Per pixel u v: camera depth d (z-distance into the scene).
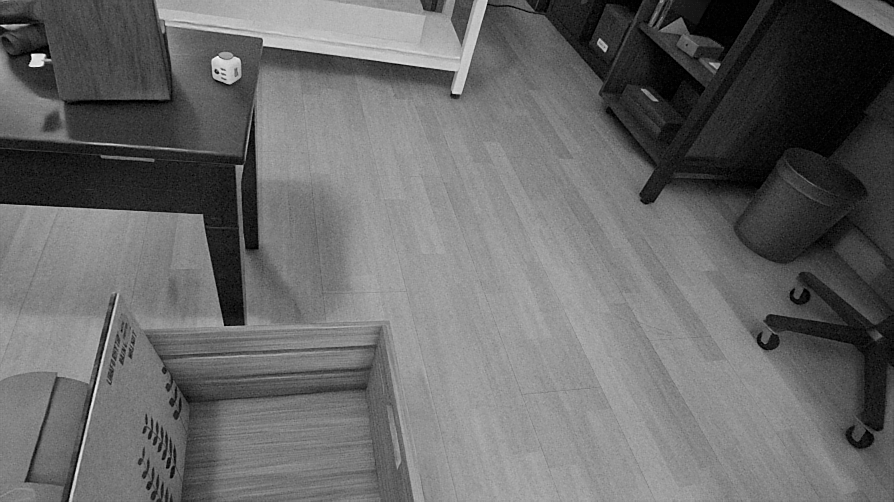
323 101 1.716
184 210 0.718
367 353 0.894
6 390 0.739
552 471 0.977
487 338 1.166
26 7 0.684
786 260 1.604
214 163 0.665
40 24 0.724
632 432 1.072
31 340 0.945
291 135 1.548
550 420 1.053
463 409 1.030
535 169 1.690
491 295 1.260
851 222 1.685
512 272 1.331
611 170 1.786
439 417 1.008
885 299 1.583
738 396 1.198
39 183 0.654
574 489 0.961
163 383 0.784
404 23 1.759
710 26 1.932
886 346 1.222
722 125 1.607
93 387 0.575
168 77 0.693
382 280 1.222
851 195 1.513
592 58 2.372
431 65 1.804
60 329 0.972
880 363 1.195
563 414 1.069
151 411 0.723
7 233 1.097
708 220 1.694
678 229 1.621
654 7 1.830
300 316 1.105
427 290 1.229
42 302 1.003
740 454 1.088
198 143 0.657
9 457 0.674
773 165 1.797
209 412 0.900
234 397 0.915
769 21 1.256
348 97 1.765
